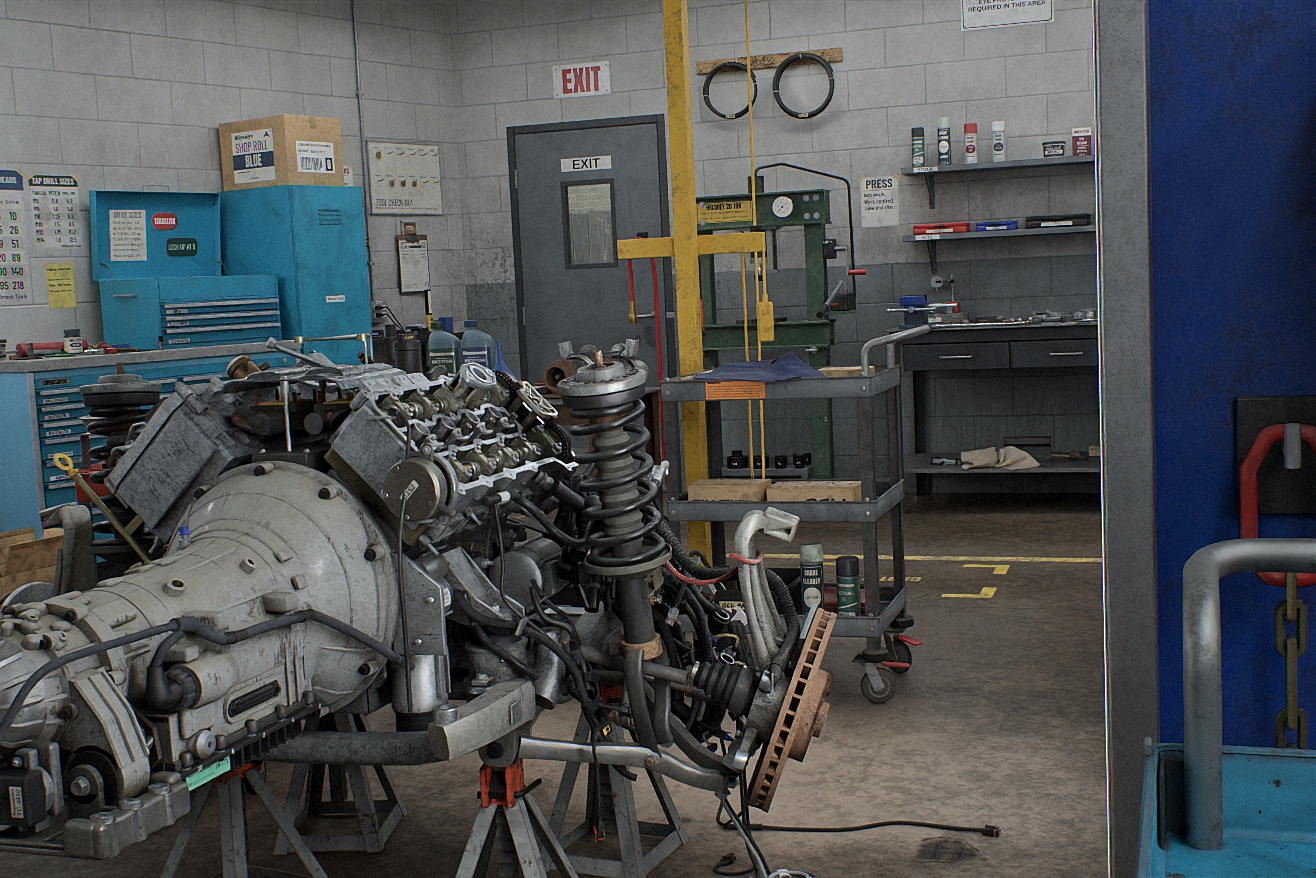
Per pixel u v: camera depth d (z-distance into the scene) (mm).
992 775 3633
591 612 2969
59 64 6777
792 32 8154
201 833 3499
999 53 7827
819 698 2693
